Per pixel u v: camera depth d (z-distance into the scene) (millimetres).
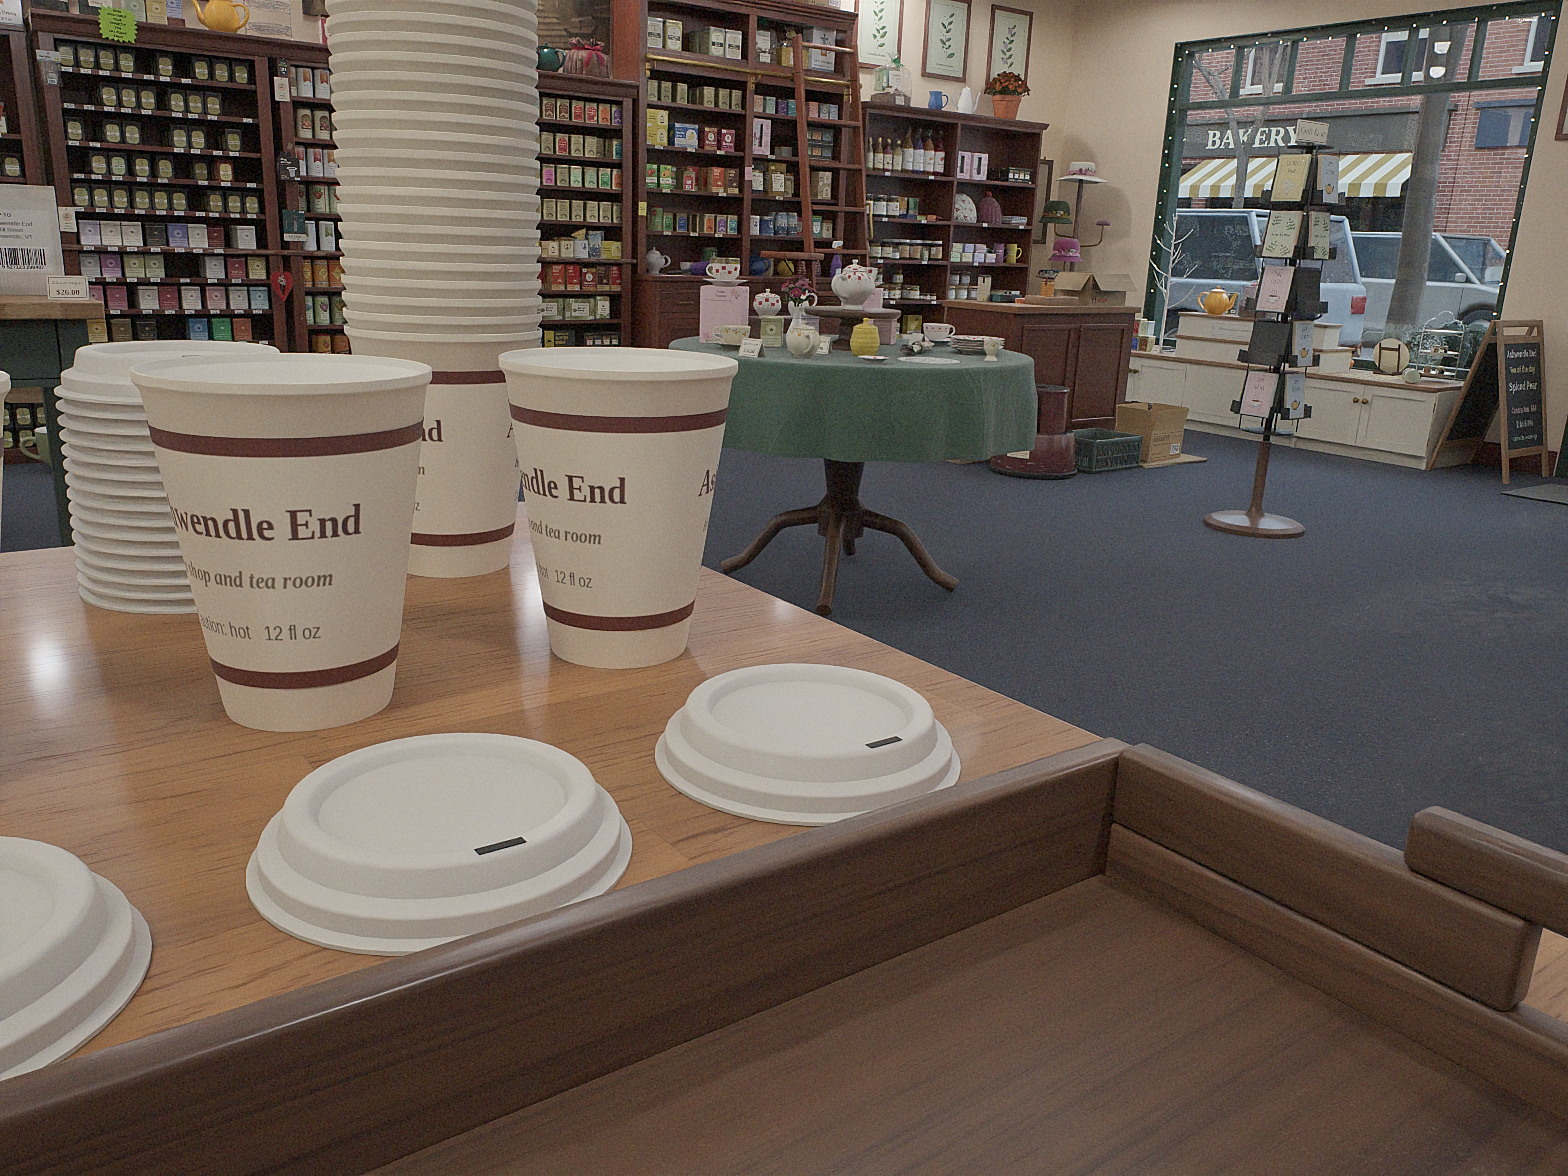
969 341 3709
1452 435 6584
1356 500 5720
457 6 493
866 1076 229
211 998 257
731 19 7040
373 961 272
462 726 402
